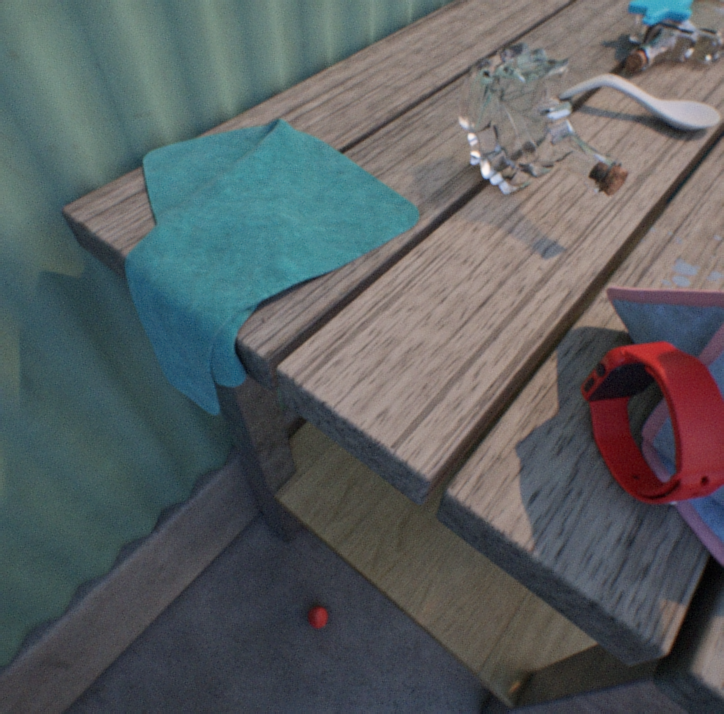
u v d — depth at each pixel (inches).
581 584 9.33
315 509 32.79
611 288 11.90
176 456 30.30
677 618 9.01
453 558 30.85
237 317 12.98
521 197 16.34
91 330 20.78
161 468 29.18
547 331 13.02
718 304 9.36
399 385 12.03
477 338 12.86
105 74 16.21
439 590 29.77
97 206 16.33
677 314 10.29
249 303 13.06
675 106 18.87
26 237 16.82
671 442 10.10
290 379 12.22
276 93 21.41
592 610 9.32
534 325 13.09
